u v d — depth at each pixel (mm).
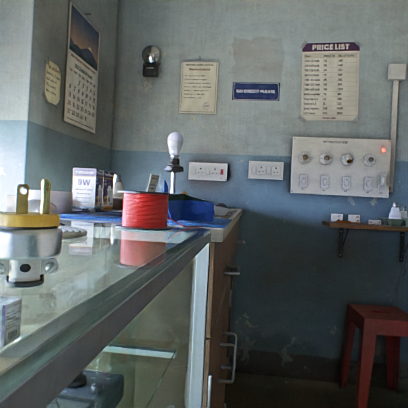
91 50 1888
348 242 2084
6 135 1413
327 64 2099
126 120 2237
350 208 2084
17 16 1409
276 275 2130
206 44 2181
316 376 2103
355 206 2081
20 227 211
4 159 1414
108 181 1173
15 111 1409
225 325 1244
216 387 965
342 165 2046
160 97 2213
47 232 217
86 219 764
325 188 2056
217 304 863
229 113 2164
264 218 2139
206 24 2182
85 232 482
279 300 2128
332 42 2097
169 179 2205
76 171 1061
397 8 2057
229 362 2160
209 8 2180
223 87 2169
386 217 2023
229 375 2111
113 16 2165
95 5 1923
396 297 2054
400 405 1889
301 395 1935
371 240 2070
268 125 2138
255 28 2148
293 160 2077
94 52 1923
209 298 732
